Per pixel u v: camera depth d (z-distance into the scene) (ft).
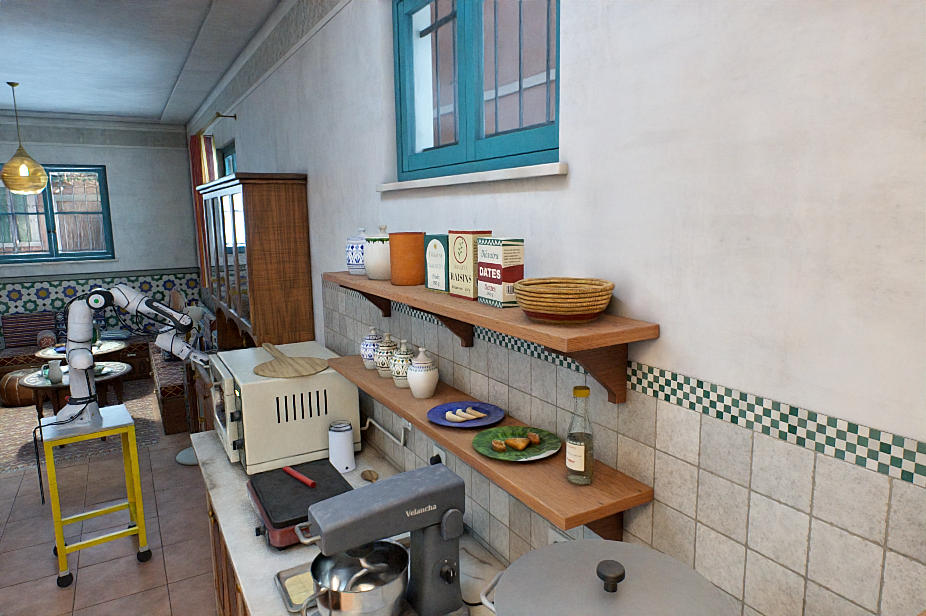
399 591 4.328
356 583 4.801
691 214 3.367
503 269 4.253
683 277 3.455
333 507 4.331
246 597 5.074
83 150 22.684
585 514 3.521
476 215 5.377
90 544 10.151
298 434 7.523
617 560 2.823
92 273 23.313
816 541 2.898
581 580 2.664
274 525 5.704
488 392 5.455
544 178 4.483
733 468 3.267
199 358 10.764
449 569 4.580
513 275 4.294
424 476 4.669
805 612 2.980
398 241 5.639
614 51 3.759
